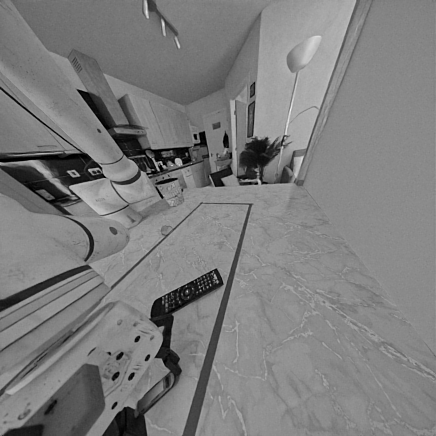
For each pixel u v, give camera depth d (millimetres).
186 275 327
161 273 348
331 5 1093
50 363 89
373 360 160
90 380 73
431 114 189
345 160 377
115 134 1624
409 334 173
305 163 680
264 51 1394
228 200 745
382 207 245
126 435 116
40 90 250
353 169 338
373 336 178
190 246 429
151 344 142
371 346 170
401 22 256
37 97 257
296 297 237
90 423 62
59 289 100
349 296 224
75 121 308
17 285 85
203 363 184
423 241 179
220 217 575
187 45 1455
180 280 317
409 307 185
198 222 571
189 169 2925
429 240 173
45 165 1269
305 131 1717
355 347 172
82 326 121
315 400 143
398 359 157
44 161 1260
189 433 140
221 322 224
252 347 190
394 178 230
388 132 253
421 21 219
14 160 1109
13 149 970
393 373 149
